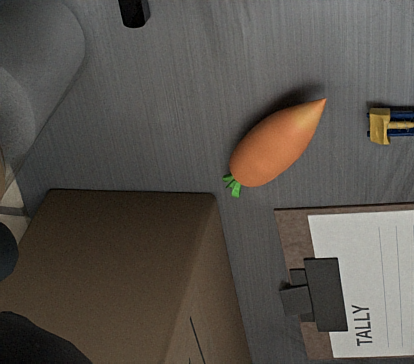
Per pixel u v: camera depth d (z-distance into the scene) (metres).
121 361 0.431
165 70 0.514
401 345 0.663
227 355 0.608
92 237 0.543
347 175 0.547
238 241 0.611
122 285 0.494
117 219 0.560
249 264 0.627
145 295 0.483
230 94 0.518
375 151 0.529
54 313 0.473
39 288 0.496
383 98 0.500
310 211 0.571
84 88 0.535
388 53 0.477
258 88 0.511
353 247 0.587
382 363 0.694
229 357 0.616
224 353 0.597
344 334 0.663
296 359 0.709
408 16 0.457
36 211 0.632
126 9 0.470
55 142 0.574
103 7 0.488
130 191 0.593
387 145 0.524
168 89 0.524
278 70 0.499
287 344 0.694
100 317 0.467
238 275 0.638
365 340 0.665
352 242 0.584
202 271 0.532
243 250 0.617
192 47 0.498
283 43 0.485
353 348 0.675
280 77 0.502
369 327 0.651
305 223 0.580
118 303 0.478
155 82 0.521
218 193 0.579
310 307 0.637
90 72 0.525
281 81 0.504
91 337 0.451
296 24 0.475
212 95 0.521
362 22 0.466
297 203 0.573
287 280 0.632
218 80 0.512
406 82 0.488
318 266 0.602
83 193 0.596
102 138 0.563
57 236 0.548
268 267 0.625
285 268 0.623
